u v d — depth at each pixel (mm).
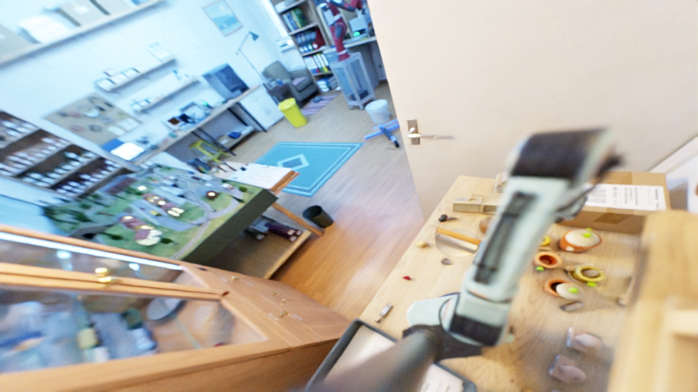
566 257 563
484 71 591
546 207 185
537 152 176
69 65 2625
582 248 512
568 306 485
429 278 640
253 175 1550
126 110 3117
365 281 1593
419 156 1034
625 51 455
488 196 674
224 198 1399
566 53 493
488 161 895
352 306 1506
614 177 548
